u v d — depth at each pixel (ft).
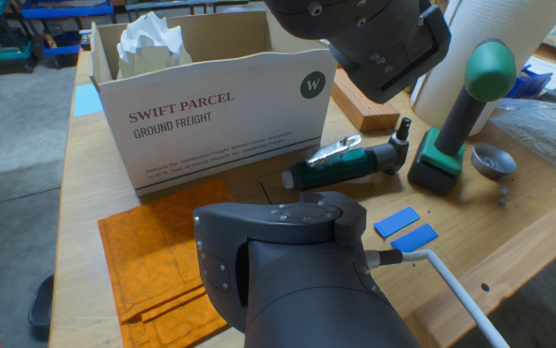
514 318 3.868
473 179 1.563
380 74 0.707
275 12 0.305
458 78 1.651
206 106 1.137
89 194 1.248
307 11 0.301
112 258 1.005
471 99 1.196
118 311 0.882
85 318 0.872
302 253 0.415
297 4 0.286
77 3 7.808
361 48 0.528
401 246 1.193
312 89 1.352
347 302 0.284
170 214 1.164
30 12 7.024
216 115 1.190
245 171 1.447
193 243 1.079
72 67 8.412
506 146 1.859
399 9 0.429
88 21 11.778
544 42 5.713
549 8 1.292
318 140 1.640
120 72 1.187
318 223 0.463
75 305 0.897
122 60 1.117
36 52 9.060
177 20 1.527
